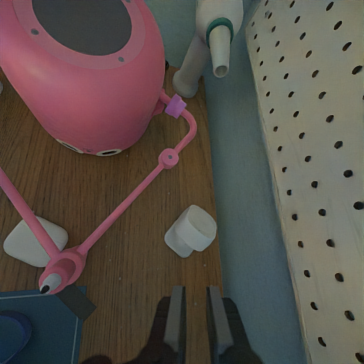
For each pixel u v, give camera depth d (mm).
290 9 204
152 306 234
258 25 252
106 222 180
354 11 146
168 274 252
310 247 163
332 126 154
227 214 324
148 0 300
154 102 180
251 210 269
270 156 212
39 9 123
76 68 126
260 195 255
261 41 244
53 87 128
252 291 254
